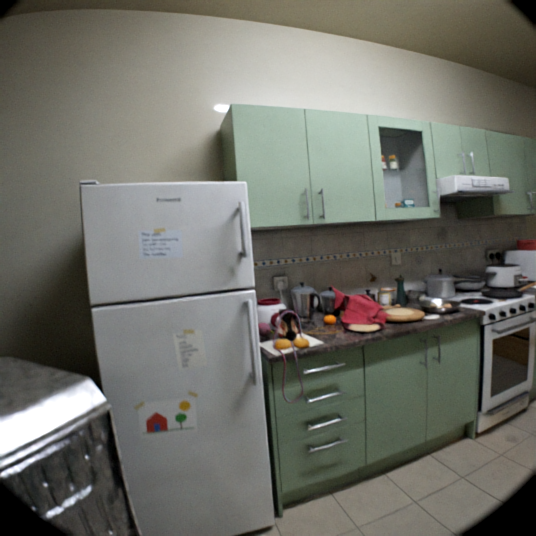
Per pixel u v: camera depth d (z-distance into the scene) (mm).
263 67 1917
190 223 1139
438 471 1504
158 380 1104
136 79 1685
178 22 1751
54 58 1544
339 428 1413
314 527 1248
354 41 2129
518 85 2744
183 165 1771
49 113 1548
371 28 2008
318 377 1377
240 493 1196
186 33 1767
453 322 1577
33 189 1531
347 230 2089
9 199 1494
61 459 759
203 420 1153
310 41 2020
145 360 1090
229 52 1849
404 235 2237
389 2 1733
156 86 1720
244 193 1201
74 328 1595
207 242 1158
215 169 1827
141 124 1698
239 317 1196
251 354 1152
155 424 1097
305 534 1212
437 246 2336
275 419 1324
